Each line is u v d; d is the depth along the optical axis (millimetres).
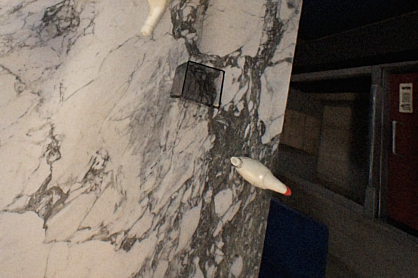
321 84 1051
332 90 983
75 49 418
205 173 347
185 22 438
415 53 626
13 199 335
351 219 730
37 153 357
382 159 505
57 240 318
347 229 730
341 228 749
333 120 944
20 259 310
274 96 388
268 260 872
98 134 367
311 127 888
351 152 814
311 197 884
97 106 382
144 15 444
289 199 972
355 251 687
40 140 364
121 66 407
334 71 712
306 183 645
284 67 407
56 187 341
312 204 869
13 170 349
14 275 304
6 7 450
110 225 324
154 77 400
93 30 432
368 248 662
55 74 402
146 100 386
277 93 390
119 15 443
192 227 323
